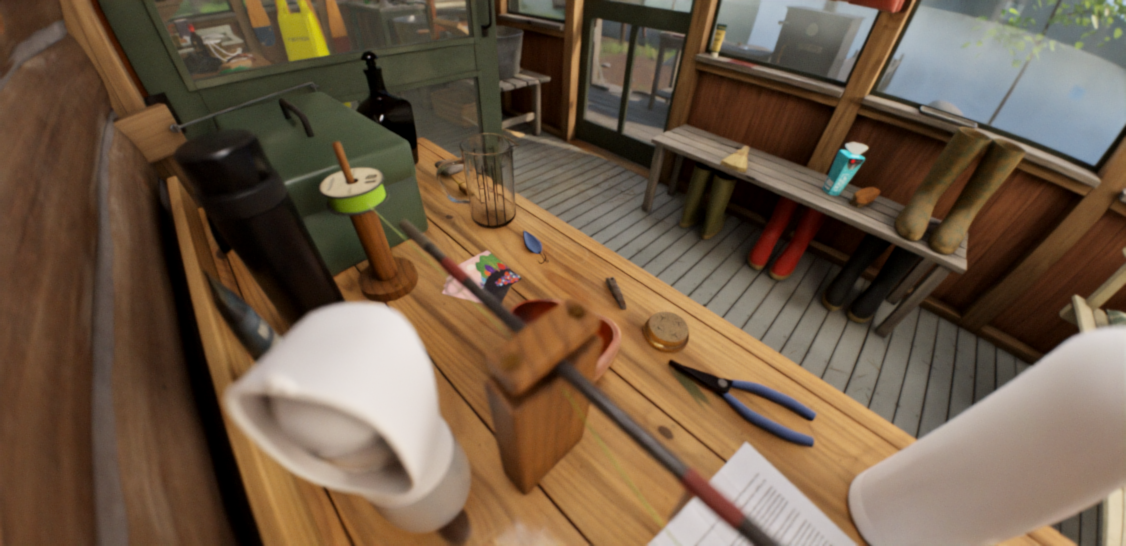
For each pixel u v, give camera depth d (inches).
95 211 12.32
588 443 13.91
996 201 51.61
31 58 11.96
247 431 6.17
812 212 63.72
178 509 7.61
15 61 10.25
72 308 7.89
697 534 11.67
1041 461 6.66
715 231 77.43
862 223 53.25
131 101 22.70
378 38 155.02
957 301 61.51
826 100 60.96
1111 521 21.59
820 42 91.55
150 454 8.02
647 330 17.84
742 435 14.31
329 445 5.97
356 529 11.37
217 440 12.33
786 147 71.72
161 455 8.34
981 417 8.29
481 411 14.70
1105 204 40.12
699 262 71.55
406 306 18.74
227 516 9.49
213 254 21.12
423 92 126.71
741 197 83.74
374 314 7.02
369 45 153.97
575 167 100.03
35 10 13.03
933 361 55.15
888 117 55.68
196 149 10.69
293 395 5.17
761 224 80.65
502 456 11.49
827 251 73.22
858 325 60.59
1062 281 48.84
